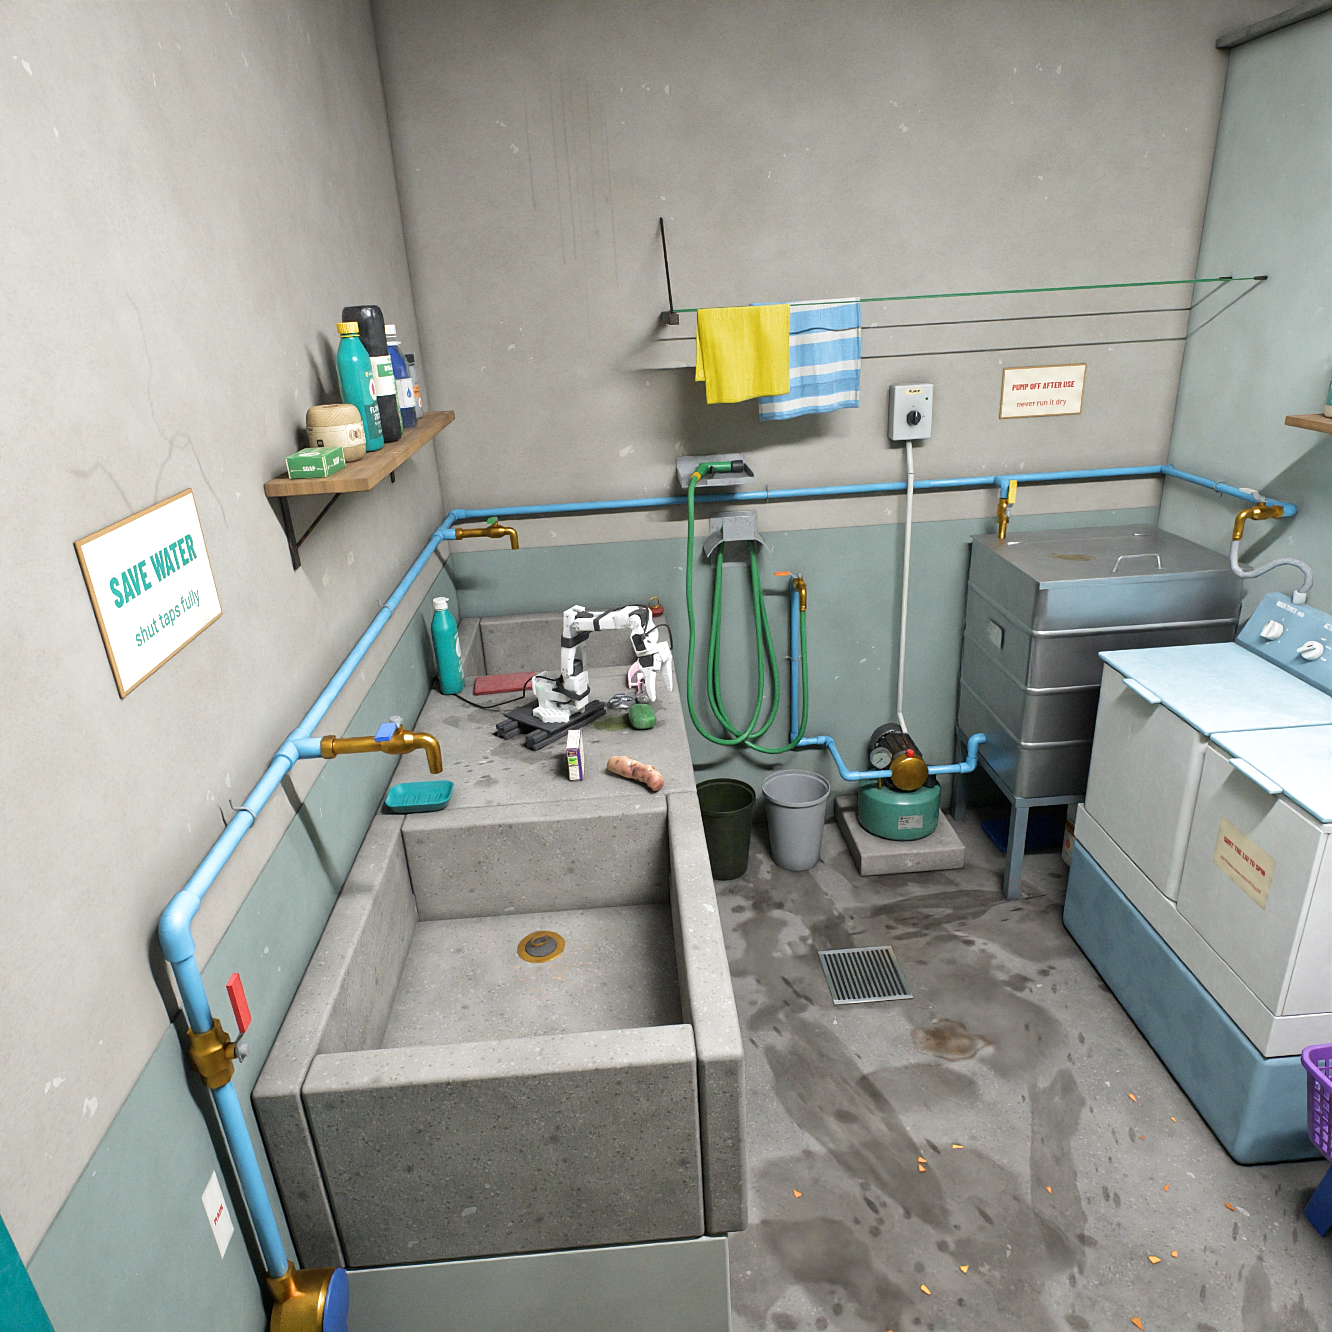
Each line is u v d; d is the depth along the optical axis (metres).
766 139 2.364
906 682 2.963
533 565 2.749
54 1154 0.774
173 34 1.144
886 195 2.429
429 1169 1.199
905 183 2.421
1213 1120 1.906
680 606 2.823
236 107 1.329
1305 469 2.190
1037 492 2.755
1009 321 2.566
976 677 2.767
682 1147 1.210
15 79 0.824
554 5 2.231
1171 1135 1.923
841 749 3.042
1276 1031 1.712
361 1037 1.390
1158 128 2.406
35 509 0.809
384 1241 1.244
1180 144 2.423
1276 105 2.200
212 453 1.171
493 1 2.221
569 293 2.475
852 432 2.657
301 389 1.521
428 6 2.218
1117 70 2.351
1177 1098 2.007
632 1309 1.324
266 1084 1.148
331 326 1.710
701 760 3.028
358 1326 1.305
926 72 2.328
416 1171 1.199
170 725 1.017
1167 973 2.039
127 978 0.900
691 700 2.707
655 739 1.971
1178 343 2.615
